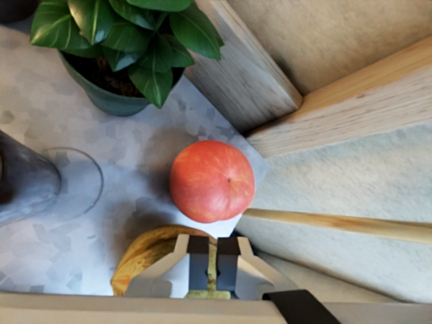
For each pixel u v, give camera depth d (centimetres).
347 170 29.5
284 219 38.6
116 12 10.5
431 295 42.9
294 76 23.2
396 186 26.8
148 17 10.7
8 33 18.2
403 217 30.4
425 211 27.3
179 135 24.4
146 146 22.5
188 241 9.4
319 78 21.8
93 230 19.2
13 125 17.5
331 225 30.6
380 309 5.3
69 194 18.7
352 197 33.4
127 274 14.8
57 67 19.6
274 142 26.2
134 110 19.5
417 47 14.6
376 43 17.0
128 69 13.0
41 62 19.0
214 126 26.8
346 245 47.1
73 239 18.4
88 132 20.1
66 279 17.8
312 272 76.1
